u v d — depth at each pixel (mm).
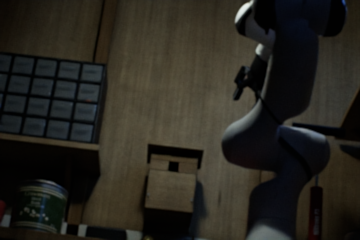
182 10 3133
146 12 3121
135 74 2999
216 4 3154
